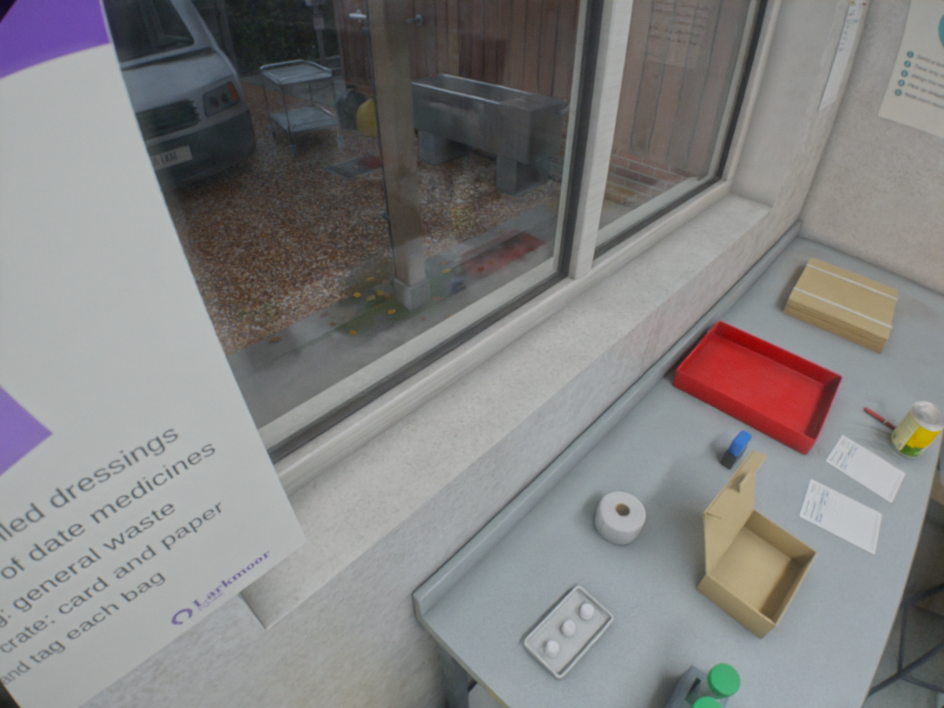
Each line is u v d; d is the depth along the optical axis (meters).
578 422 0.926
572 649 0.716
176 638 0.408
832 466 0.971
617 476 0.959
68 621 0.312
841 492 0.922
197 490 0.354
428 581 0.741
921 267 1.498
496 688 0.678
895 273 1.568
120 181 0.230
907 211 1.457
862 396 1.124
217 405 0.335
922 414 0.937
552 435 0.856
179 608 0.391
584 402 0.898
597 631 0.736
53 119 0.195
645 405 1.103
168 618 0.387
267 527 0.429
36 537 0.272
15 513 0.256
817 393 1.127
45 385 0.244
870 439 1.023
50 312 0.231
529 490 0.865
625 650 0.717
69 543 0.292
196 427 0.330
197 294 0.289
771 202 1.322
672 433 1.042
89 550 0.305
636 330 0.924
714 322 1.315
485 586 0.795
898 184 1.442
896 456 0.985
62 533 0.285
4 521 0.252
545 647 0.708
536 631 0.733
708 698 0.549
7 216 0.198
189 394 0.315
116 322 0.260
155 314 0.275
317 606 0.556
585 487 0.940
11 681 0.285
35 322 0.227
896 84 1.311
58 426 0.258
